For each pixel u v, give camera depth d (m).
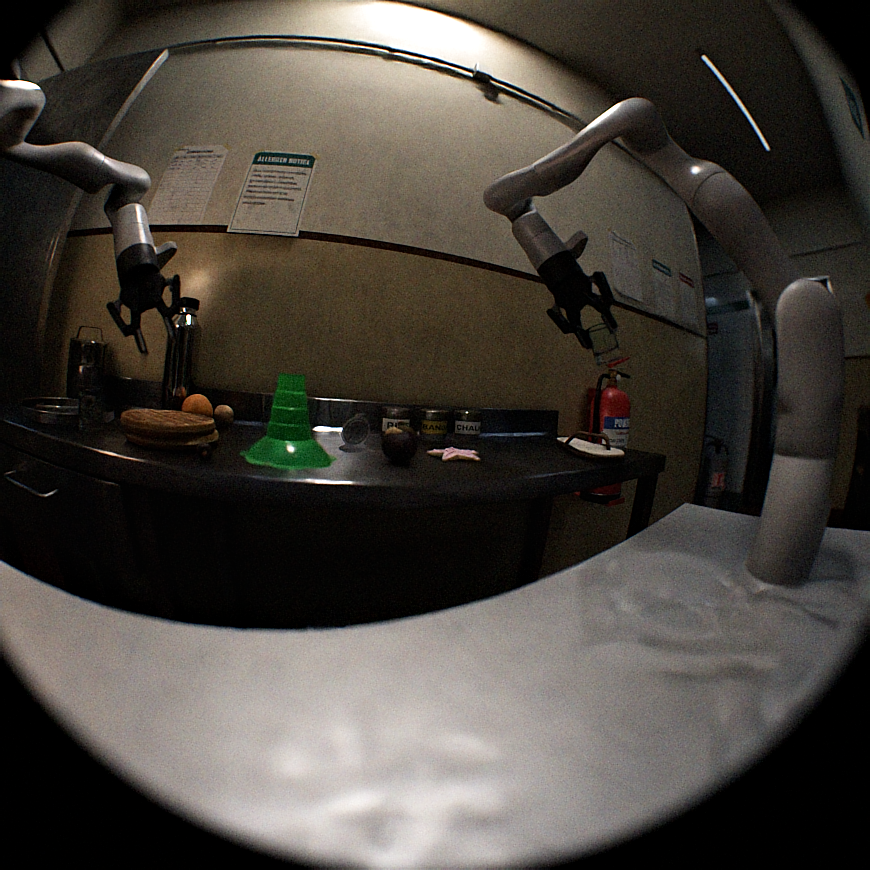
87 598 0.451
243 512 0.719
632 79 1.198
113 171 0.283
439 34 0.979
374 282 0.860
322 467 0.435
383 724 0.101
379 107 0.877
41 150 0.129
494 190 0.555
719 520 0.342
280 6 0.722
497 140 1.022
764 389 2.039
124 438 0.352
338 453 0.542
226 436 0.536
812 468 0.144
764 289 0.248
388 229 0.877
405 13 0.928
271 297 0.771
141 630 0.108
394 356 0.872
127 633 0.096
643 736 0.061
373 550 0.829
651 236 1.311
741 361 2.157
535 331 1.022
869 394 0.732
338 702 0.114
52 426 0.267
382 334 0.863
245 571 0.703
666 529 0.359
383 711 0.112
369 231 0.859
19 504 0.177
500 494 0.451
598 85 1.344
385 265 0.872
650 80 1.141
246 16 0.672
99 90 0.347
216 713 0.073
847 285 0.931
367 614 0.808
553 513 1.032
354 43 0.827
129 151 0.583
